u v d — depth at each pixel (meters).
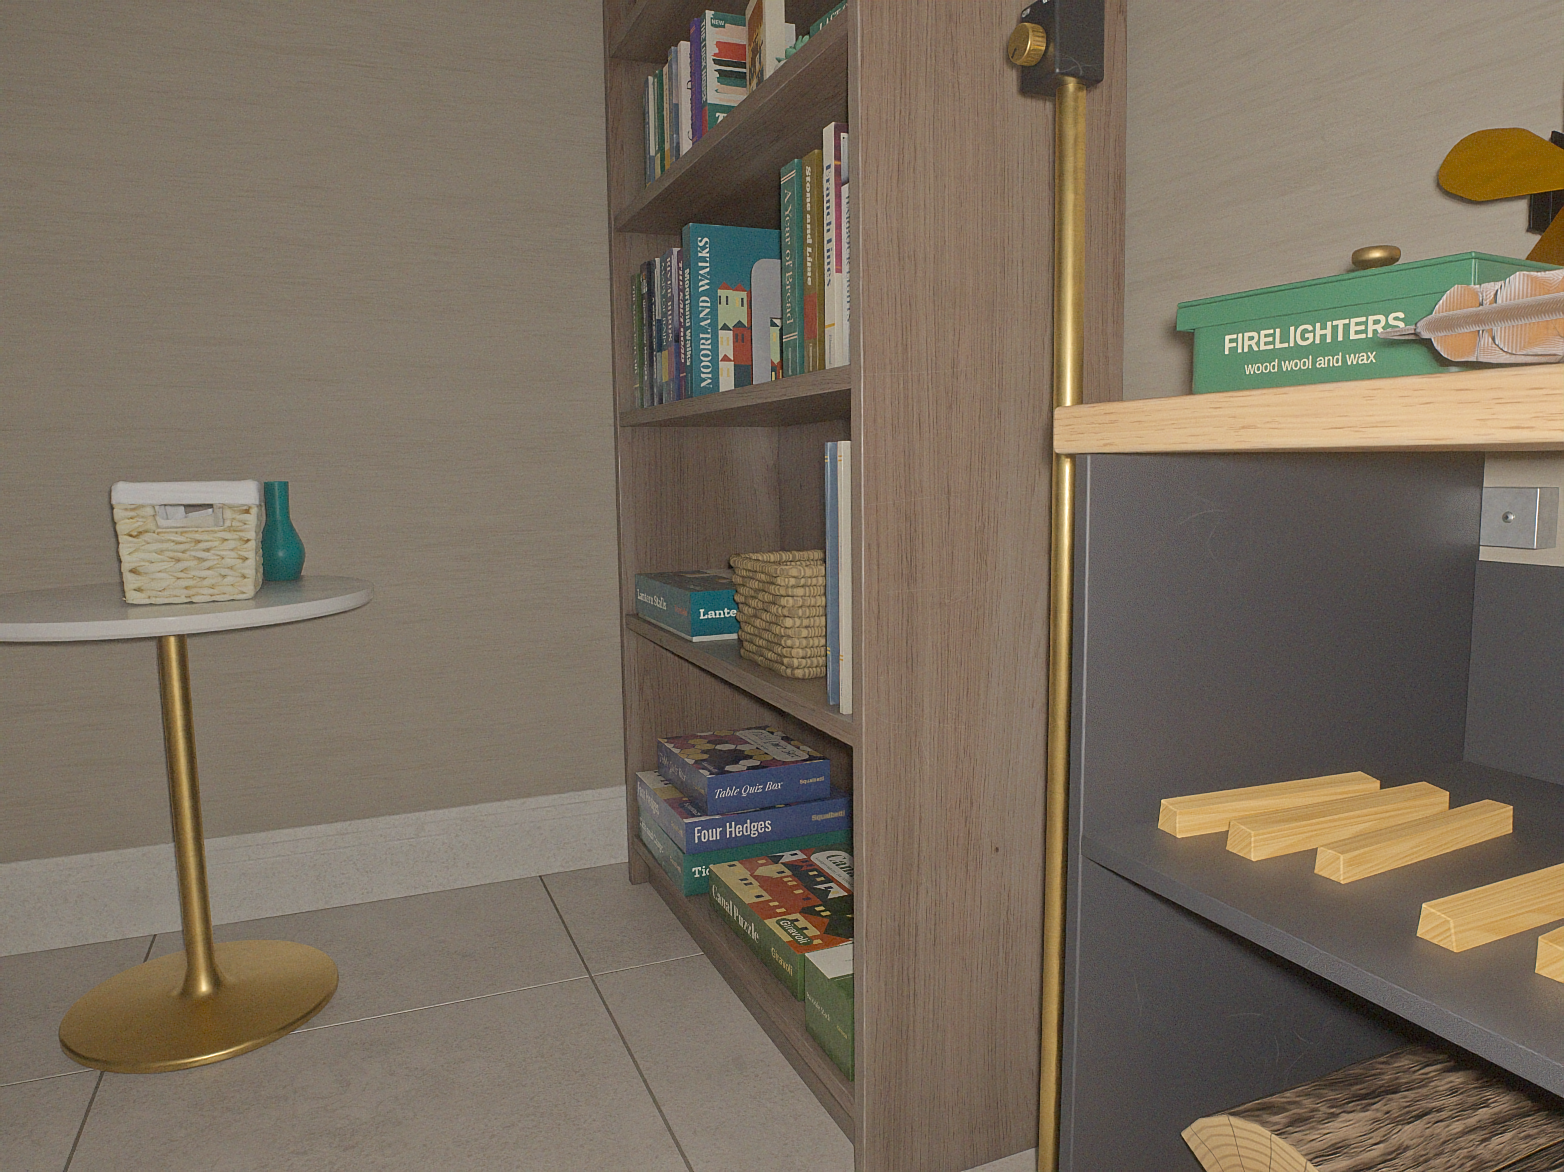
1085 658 0.576
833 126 0.986
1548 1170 0.535
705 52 1.356
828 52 0.947
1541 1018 0.379
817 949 1.209
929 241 0.918
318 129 1.591
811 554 1.359
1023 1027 1.048
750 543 1.803
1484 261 0.417
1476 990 0.401
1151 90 0.983
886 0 0.879
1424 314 0.437
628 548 1.719
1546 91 0.658
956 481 0.953
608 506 1.828
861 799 0.951
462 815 1.774
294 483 1.629
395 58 1.623
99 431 1.518
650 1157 1.067
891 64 0.887
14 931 1.520
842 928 1.263
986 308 0.947
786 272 1.121
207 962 1.364
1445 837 0.545
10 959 1.509
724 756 1.612
